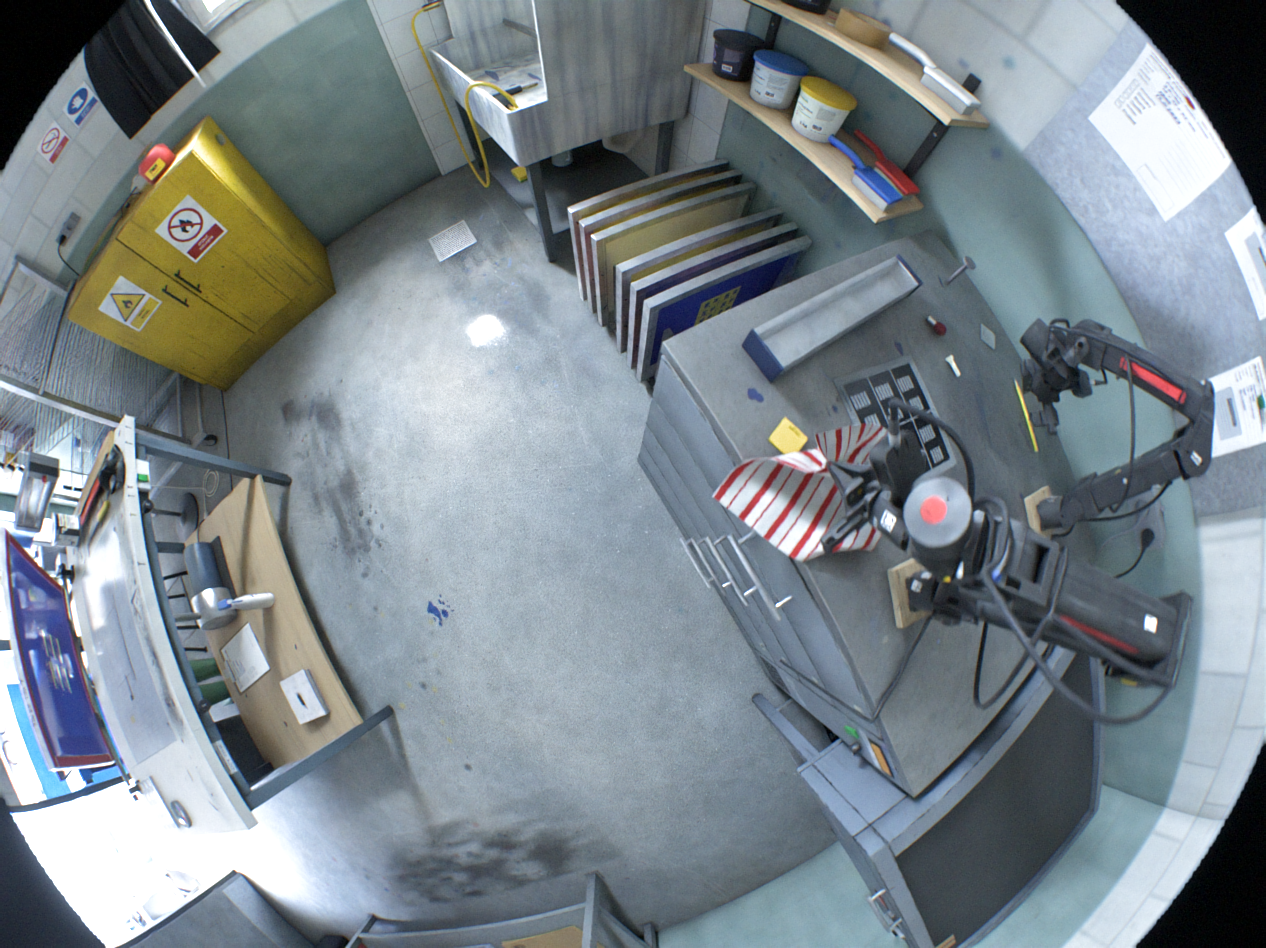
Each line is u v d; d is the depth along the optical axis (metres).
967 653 0.479
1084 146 0.179
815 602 0.533
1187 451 0.157
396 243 1.603
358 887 1.102
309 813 1.173
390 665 1.319
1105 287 0.305
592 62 0.702
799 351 0.546
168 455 0.757
